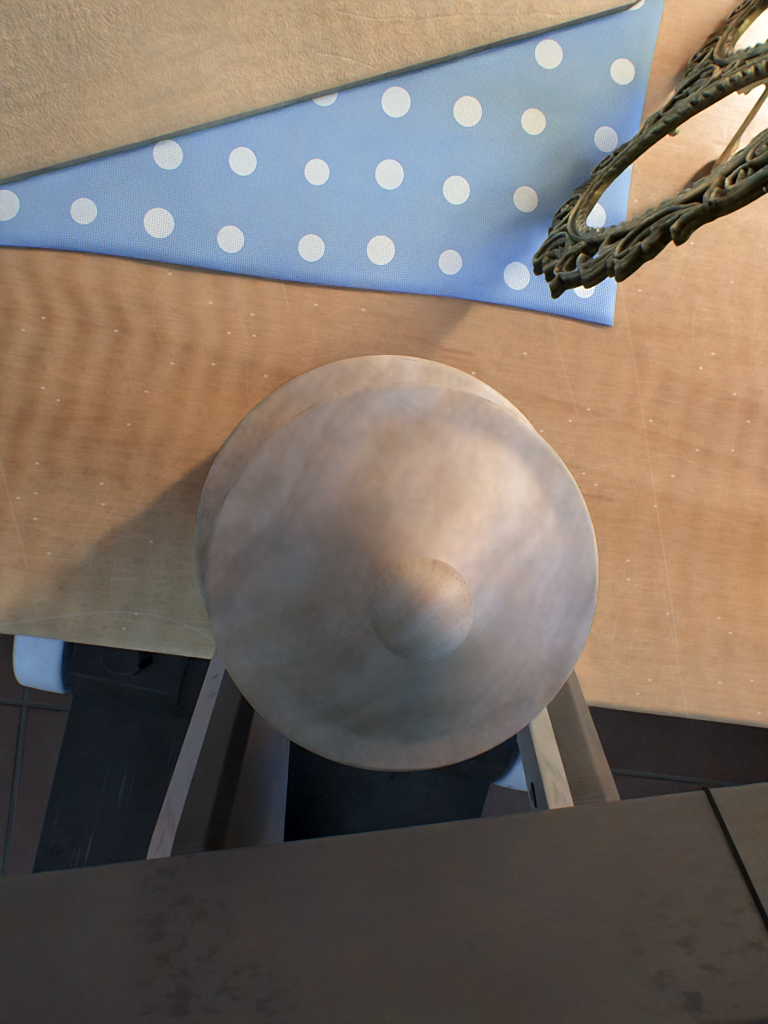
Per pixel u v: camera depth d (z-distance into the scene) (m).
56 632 0.251
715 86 0.208
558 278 0.201
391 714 0.089
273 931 0.077
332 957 0.074
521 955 0.071
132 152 0.237
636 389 0.261
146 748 0.844
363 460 0.086
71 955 0.078
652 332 0.259
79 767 0.840
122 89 0.231
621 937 0.071
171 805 0.107
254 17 0.232
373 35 0.236
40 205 0.235
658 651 0.272
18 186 0.234
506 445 0.090
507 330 0.255
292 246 0.244
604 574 0.267
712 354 0.262
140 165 0.237
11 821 1.012
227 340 0.246
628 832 0.080
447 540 0.083
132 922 0.080
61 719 1.002
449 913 0.076
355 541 0.083
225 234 0.241
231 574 0.089
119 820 0.850
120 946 0.078
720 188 0.163
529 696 0.094
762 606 0.274
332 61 0.236
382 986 0.071
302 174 0.242
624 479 0.264
